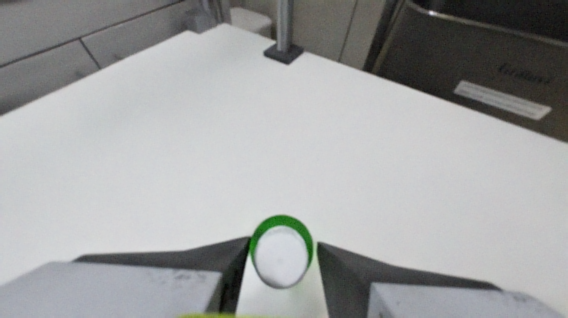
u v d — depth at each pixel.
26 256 0.199
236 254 0.068
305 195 0.248
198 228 0.221
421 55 0.643
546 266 0.212
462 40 0.571
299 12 1.225
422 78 0.683
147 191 0.243
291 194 0.248
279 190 0.251
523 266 0.211
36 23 0.363
